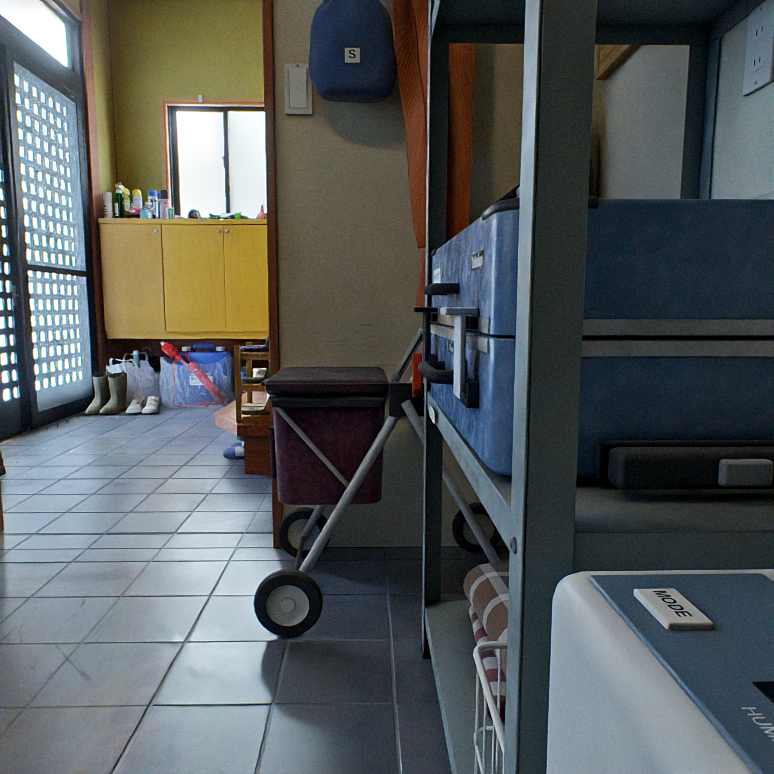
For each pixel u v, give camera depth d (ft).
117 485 7.645
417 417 4.004
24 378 11.055
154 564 5.305
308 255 5.366
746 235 1.650
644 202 1.635
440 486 3.860
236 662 3.846
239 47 14.154
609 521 1.453
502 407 1.731
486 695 2.047
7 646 4.028
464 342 1.933
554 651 1.085
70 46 12.571
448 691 3.009
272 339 5.409
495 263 1.719
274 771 2.947
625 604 0.955
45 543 5.775
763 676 0.771
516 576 1.435
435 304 3.066
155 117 14.303
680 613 0.907
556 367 1.338
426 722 3.296
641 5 3.308
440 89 3.571
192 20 14.064
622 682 0.827
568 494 1.373
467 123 4.974
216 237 13.302
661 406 1.700
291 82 5.139
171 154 14.567
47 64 11.394
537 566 1.393
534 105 1.278
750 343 1.681
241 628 4.253
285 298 5.407
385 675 3.714
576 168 1.288
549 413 1.350
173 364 13.588
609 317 1.666
